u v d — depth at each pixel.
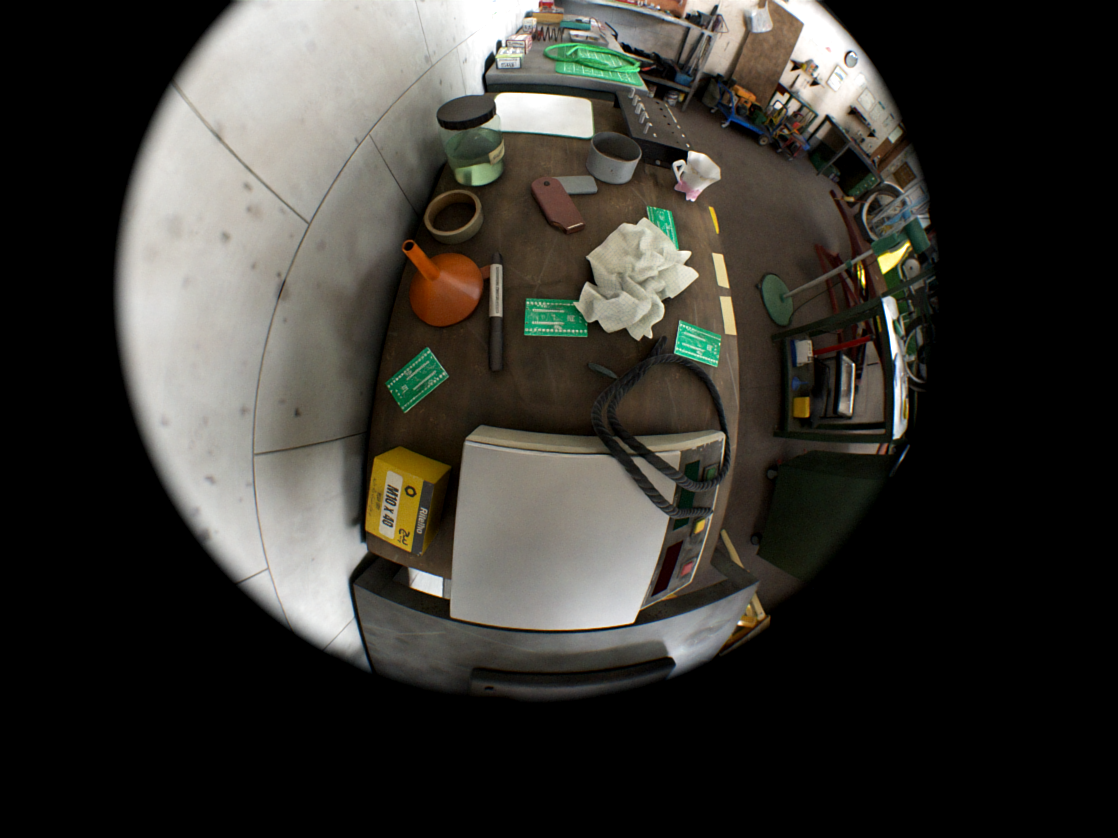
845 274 1.233
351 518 0.176
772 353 1.040
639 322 0.257
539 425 0.242
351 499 0.188
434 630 0.097
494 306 0.273
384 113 0.214
